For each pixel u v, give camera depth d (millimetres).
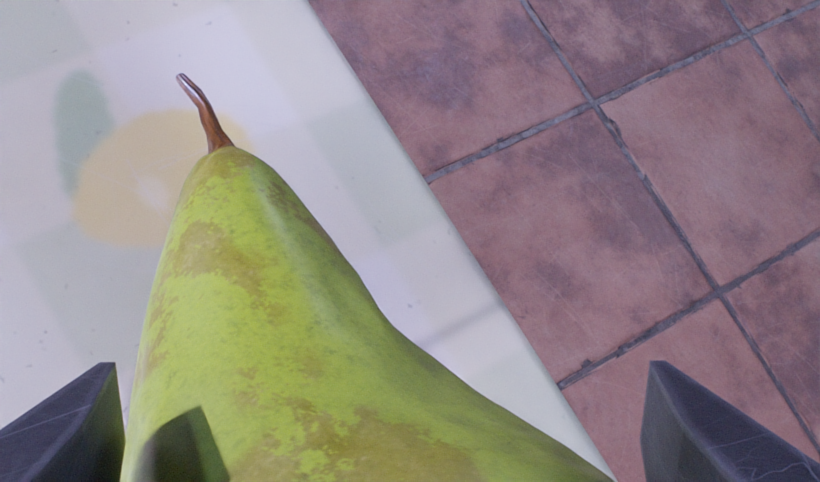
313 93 376
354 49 1302
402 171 376
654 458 121
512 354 367
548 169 1326
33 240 335
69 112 350
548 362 1250
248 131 365
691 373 1296
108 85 356
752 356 1327
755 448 104
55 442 107
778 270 1376
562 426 364
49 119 348
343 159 371
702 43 1450
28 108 347
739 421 109
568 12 1404
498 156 1312
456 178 1288
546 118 1347
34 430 109
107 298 336
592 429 1240
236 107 366
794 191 1419
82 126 350
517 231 1289
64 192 342
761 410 1308
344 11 1314
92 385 119
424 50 1328
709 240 1359
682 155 1386
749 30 1485
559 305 1275
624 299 1301
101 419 118
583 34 1400
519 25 1377
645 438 125
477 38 1354
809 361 1349
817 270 1393
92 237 340
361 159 373
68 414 112
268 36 377
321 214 363
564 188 1324
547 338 1259
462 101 1321
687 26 1452
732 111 1430
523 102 1344
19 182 339
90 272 337
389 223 369
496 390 362
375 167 374
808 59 1496
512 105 1338
